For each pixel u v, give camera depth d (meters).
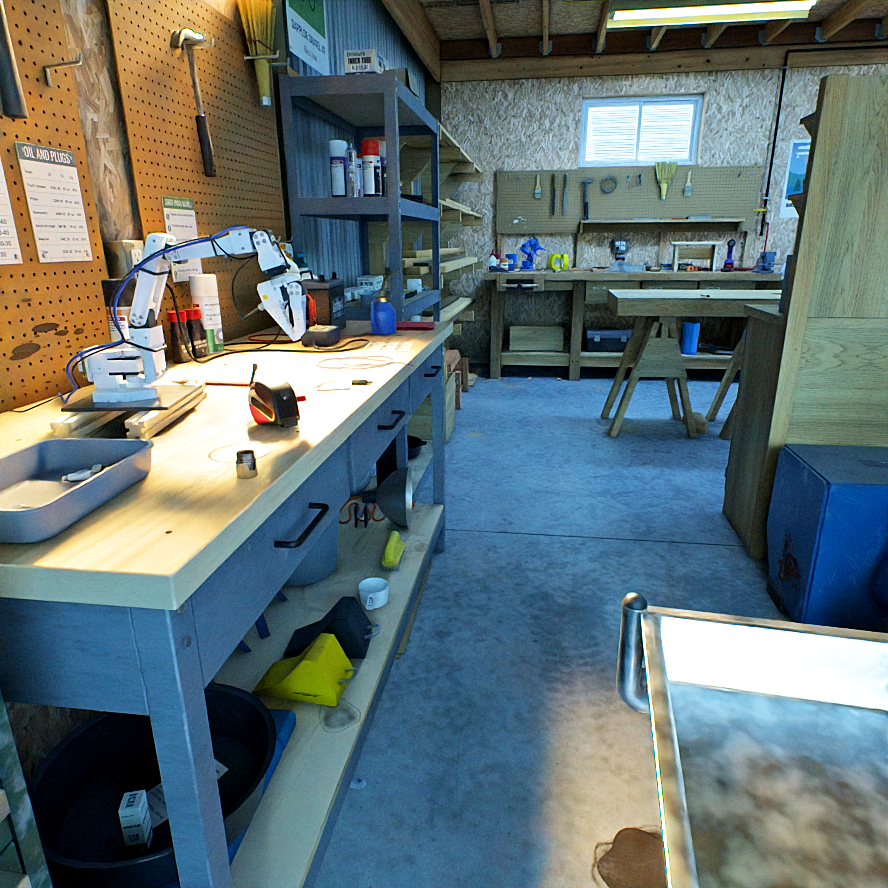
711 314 3.531
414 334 1.945
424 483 2.950
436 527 2.238
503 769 1.446
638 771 1.440
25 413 1.069
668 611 0.681
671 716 0.519
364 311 2.341
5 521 0.594
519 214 5.606
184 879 0.710
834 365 2.176
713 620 0.665
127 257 1.352
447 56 5.304
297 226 2.277
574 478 3.200
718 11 3.930
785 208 5.347
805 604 1.887
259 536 0.798
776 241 5.434
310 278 2.167
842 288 2.097
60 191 1.188
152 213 1.471
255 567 0.790
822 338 2.155
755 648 0.659
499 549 2.470
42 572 0.567
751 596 2.140
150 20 1.443
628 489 3.056
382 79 2.095
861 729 0.623
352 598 1.565
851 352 2.156
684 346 5.296
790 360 2.153
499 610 2.064
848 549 1.813
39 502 0.700
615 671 1.771
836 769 0.577
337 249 3.304
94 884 0.906
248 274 1.959
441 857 1.242
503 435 3.909
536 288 5.082
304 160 2.820
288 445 0.896
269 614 1.695
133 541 0.612
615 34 5.094
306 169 2.838
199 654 0.665
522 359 5.451
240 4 1.814
